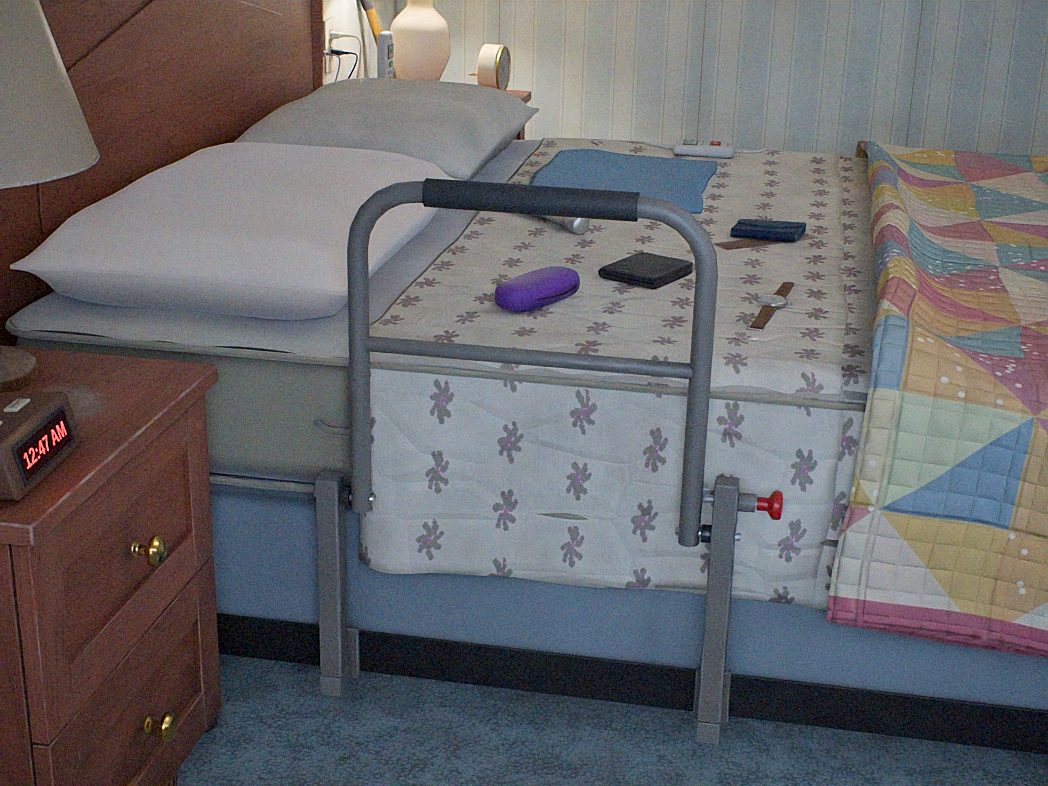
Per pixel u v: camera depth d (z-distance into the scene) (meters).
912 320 1.836
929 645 1.848
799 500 1.805
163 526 1.722
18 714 1.466
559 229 2.391
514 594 1.929
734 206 2.564
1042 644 1.768
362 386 1.802
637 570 1.869
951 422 1.719
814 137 3.846
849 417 1.770
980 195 2.616
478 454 1.865
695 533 1.790
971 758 2.126
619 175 2.733
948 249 2.268
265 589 1.995
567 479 1.857
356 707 2.207
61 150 1.576
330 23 3.390
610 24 3.843
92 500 1.520
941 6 3.684
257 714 2.183
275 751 2.098
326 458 1.916
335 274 1.882
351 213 2.023
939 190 2.640
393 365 1.847
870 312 2.030
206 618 1.858
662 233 2.384
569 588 1.912
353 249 1.743
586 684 1.948
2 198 1.970
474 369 1.841
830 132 3.835
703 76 3.845
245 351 1.878
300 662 2.017
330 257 1.894
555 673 1.951
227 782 2.029
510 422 1.843
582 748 2.124
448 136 2.547
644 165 2.812
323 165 2.209
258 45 2.810
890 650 1.860
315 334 1.902
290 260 1.891
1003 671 1.842
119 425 1.602
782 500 1.757
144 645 1.680
